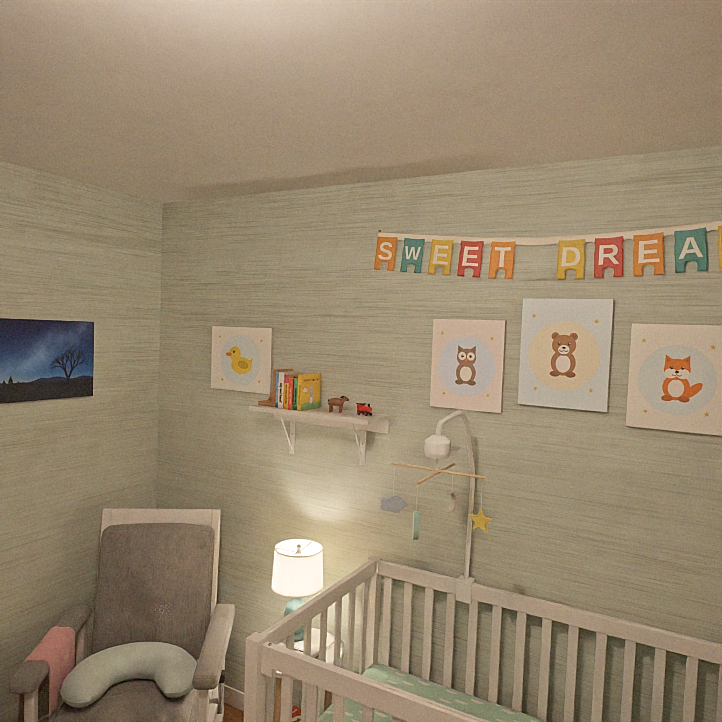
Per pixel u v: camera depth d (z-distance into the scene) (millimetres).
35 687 2022
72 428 2658
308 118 1732
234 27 1221
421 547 2365
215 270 2863
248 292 2766
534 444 2136
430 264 2303
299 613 1928
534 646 2155
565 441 2083
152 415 3050
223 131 1875
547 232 2095
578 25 1164
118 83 1530
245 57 1355
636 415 1951
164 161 2246
